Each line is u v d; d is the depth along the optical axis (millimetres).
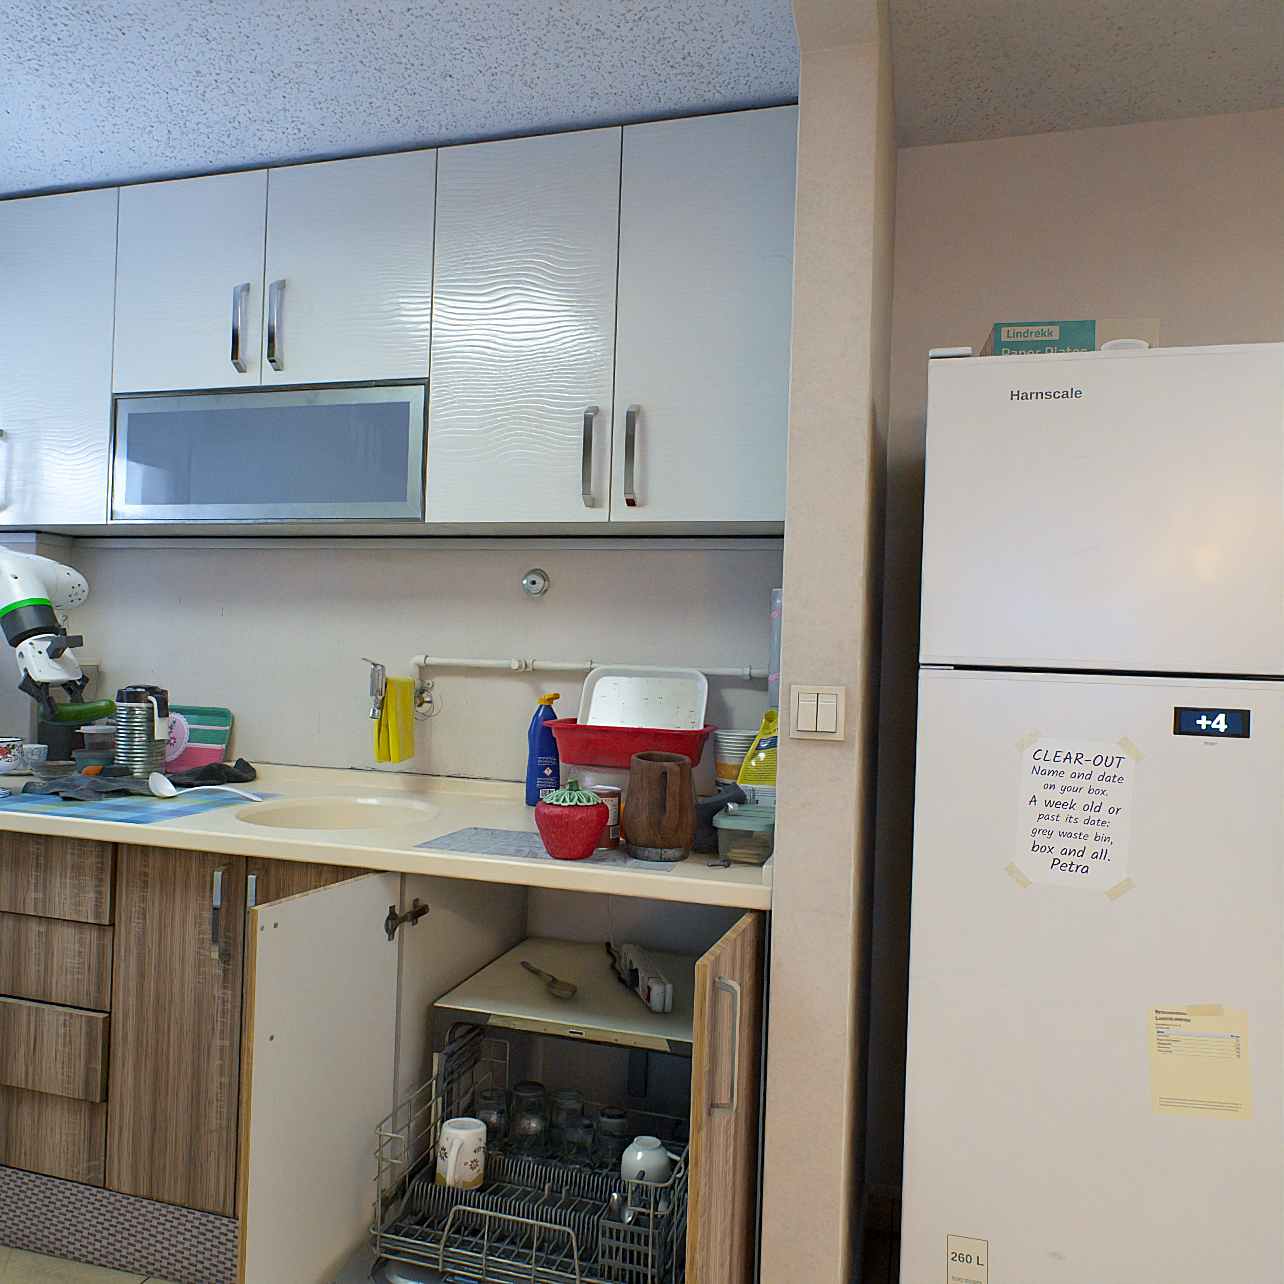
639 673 2273
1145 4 1672
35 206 2493
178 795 2244
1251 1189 1343
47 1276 1900
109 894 1952
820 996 1482
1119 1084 1390
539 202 2113
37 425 2481
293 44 1864
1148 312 2027
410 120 2120
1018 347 1661
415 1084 1863
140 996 1940
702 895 1564
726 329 1996
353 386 2232
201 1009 1900
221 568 2644
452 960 1996
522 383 2118
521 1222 1606
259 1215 1493
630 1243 1465
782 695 1504
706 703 2196
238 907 1880
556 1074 2217
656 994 1812
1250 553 1355
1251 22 1709
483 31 1805
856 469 1479
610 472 2064
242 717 2619
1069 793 1413
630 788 1733
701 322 2010
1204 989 1363
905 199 2164
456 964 2014
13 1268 1921
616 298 2067
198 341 2350
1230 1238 1350
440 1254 1518
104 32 1846
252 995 1475
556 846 1680
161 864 1930
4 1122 2029
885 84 1655
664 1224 1489
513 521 2119
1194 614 1373
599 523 2118
